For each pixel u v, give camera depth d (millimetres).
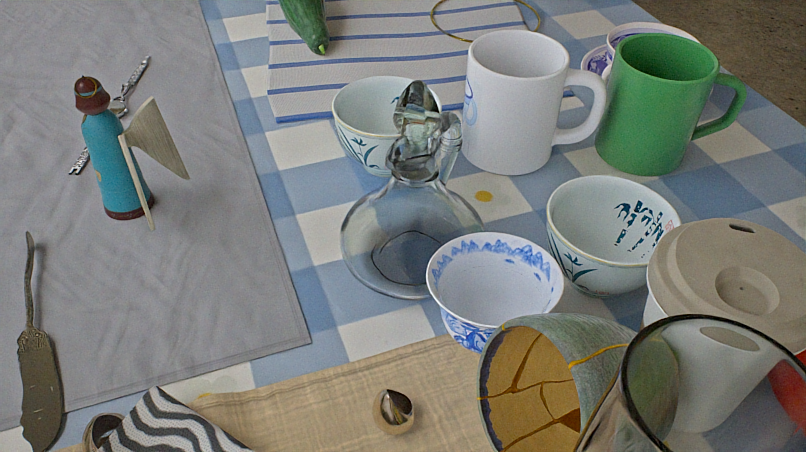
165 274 486
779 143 618
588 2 826
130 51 719
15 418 400
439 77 691
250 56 717
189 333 448
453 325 408
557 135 576
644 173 574
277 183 565
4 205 537
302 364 433
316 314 463
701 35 2348
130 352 436
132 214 524
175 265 493
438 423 403
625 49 563
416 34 757
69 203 540
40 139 602
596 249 495
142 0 808
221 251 504
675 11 2481
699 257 352
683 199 558
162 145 515
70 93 657
